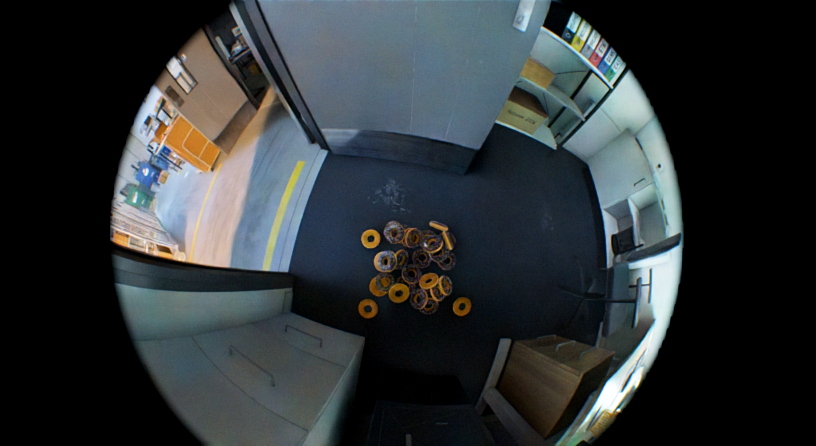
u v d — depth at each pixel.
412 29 0.252
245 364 0.249
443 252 0.842
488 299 0.828
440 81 0.440
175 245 0.771
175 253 0.748
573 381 0.219
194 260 0.920
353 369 0.546
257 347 0.355
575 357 0.329
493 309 0.813
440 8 0.155
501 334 0.773
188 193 1.152
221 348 0.240
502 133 1.104
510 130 1.118
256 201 1.015
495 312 0.808
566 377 0.265
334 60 0.386
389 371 0.730
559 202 0.953
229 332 0.335
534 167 1.025
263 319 0.606
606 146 0.577
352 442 0.396
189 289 0.230
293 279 0.871
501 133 1.104
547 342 0.595
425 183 0.994
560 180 1.001
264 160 1.109
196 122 0.575
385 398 0.496
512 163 1.030
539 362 0.457
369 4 0.158
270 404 0.170
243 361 0.255
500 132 1.106
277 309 0.724
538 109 0.711
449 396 0.529
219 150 1.155
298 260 0.906
